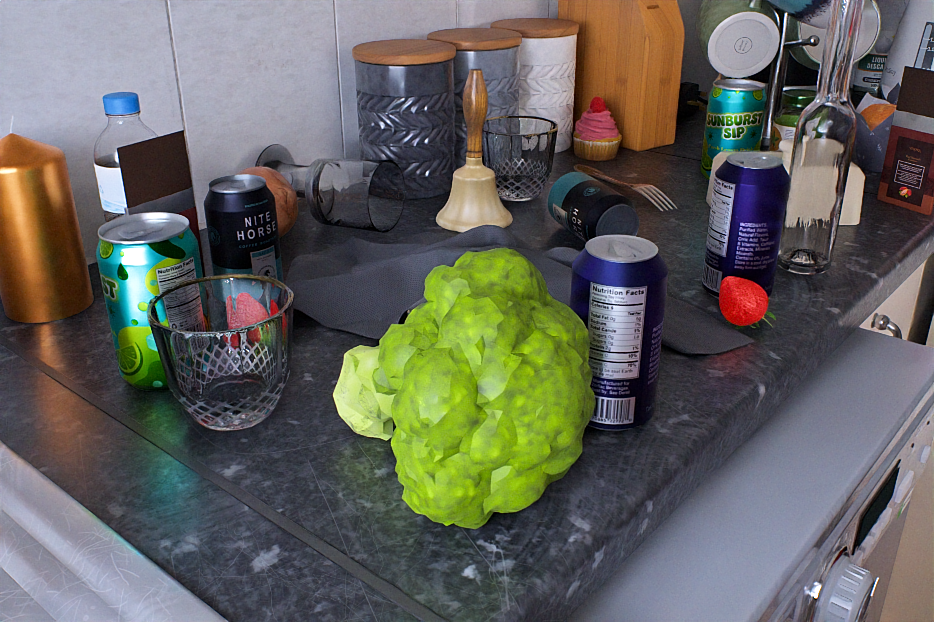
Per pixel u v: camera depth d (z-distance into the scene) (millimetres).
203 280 607
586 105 1254
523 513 505
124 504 514
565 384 454
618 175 1103
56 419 597
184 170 712
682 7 1346
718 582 546
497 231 777
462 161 1098
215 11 879
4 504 518
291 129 991
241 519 501
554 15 1308
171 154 697
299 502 515
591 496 519
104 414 602
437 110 988
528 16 1262
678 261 847
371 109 986
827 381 769
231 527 495
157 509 510
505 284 467
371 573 460
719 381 640
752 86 1050
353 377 556
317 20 978
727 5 1181
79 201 825
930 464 1118
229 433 581
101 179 698
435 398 433
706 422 591
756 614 525
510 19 1205
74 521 494
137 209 681
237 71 917
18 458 550
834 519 613
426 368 439
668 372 652
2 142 690
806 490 630
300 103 991
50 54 768
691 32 1390
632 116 1189
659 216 964
